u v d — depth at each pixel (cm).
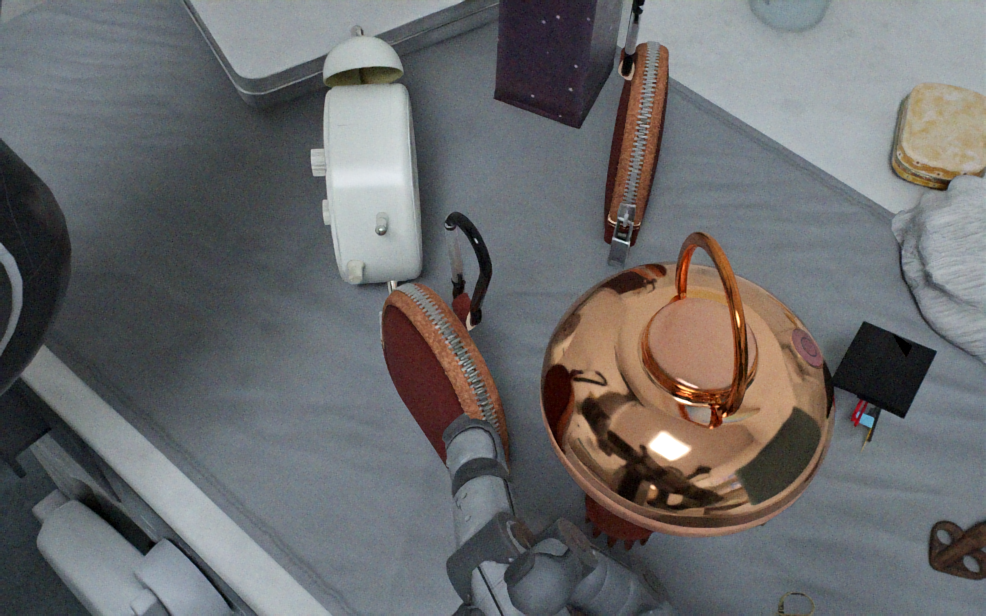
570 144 58.1
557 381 41.8
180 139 57.8
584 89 56.3
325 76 49.7
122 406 48.9
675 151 58.0
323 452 47.8
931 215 52.0
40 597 130.0
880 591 44.9
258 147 57.6
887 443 48.6
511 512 30.0
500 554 28.3
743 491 39.3
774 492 39.7
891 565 45.5
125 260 53.3
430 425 44.7
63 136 57.7
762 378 40.4
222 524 46.0
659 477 39.3
